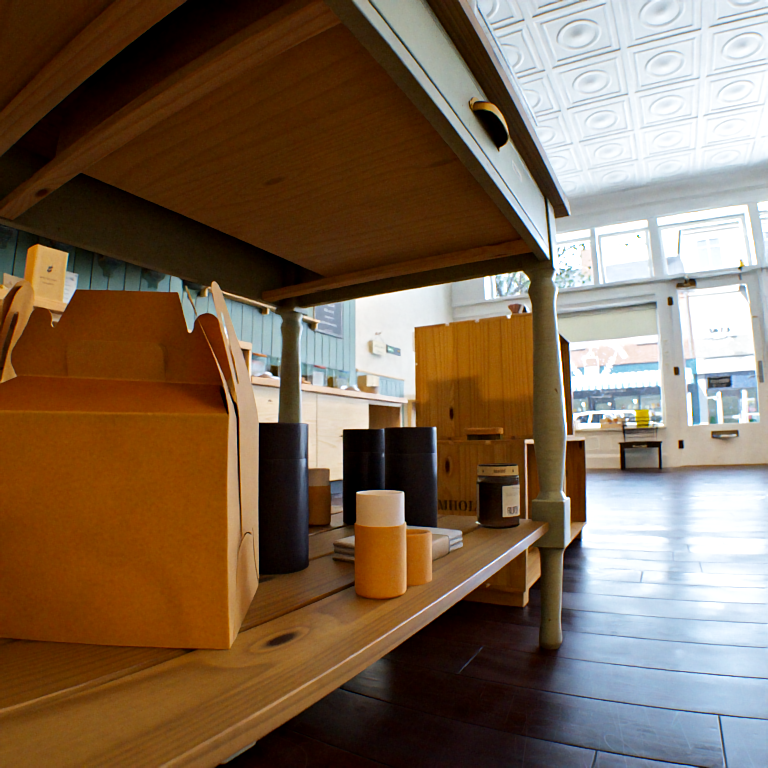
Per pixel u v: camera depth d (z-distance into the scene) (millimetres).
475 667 749
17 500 309
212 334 415
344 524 837
